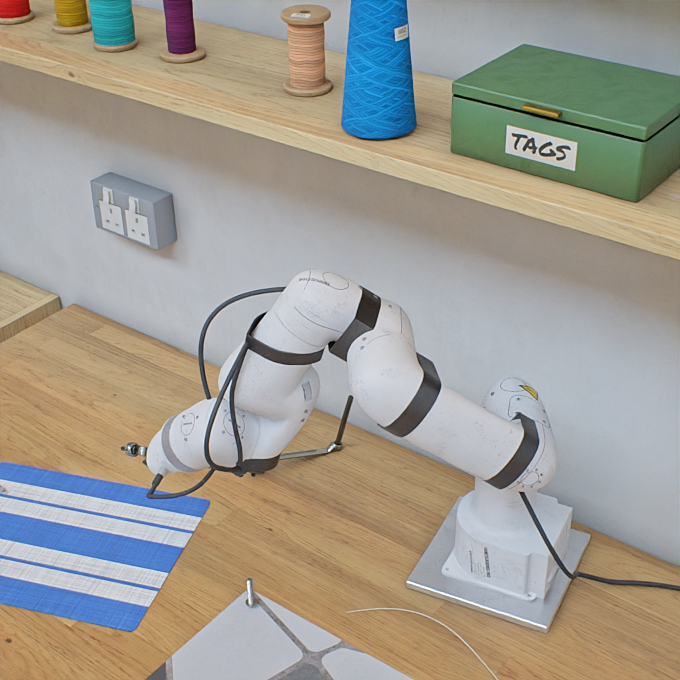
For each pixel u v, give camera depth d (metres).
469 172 1.232
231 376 1.353
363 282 1.721
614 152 1.151
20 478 1.772
